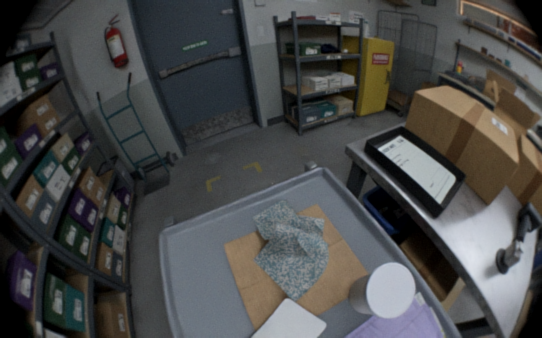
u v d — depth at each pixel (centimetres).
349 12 158.7
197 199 152.5
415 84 229.9
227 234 33.7
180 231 34.4
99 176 126.9
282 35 159.5
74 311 31.1
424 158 37.0
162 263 27.1
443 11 103.5
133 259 109.3
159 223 135.7
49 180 47.5
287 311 21.1
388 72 191.0
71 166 72.2
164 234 33.0
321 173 42.2
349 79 187.8
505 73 63.2
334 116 210.5
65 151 66.7
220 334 19.9
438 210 24.9
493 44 60.4
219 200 149.5
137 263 106.9
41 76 32.7
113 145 149.7
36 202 33.7
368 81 189.2
